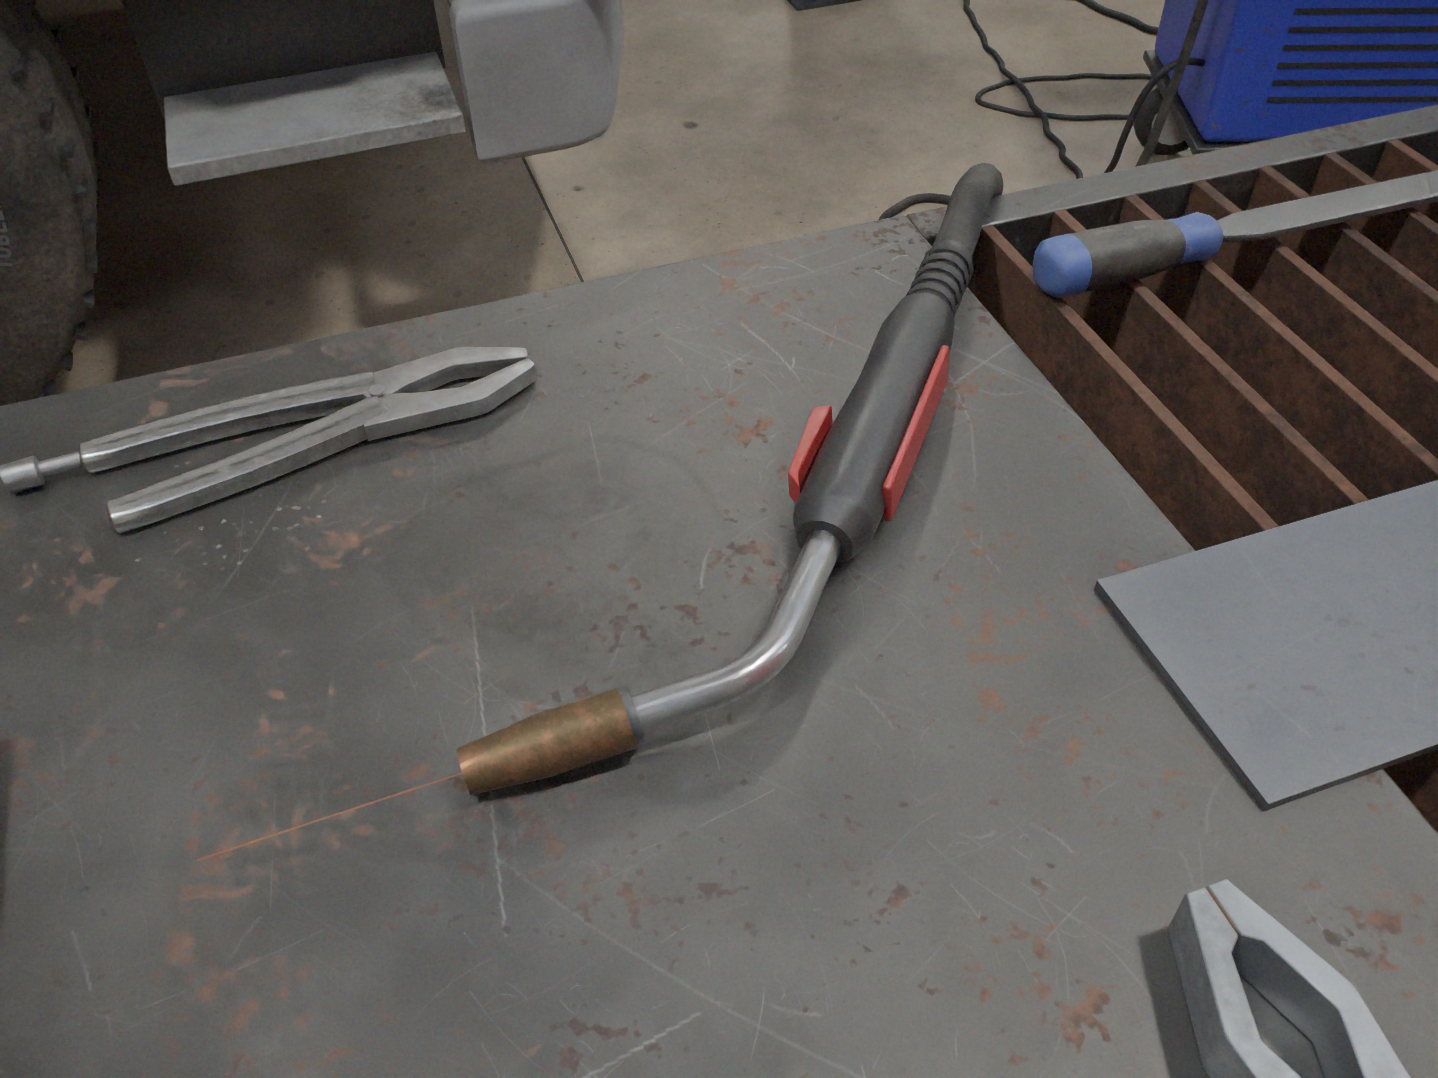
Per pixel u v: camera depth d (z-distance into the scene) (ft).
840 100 8.808
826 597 1.758
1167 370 2.241
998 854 1.466
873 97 8.830
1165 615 1.699
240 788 1.553
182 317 7.101
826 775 1.549
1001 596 1.752
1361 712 1.578
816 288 2.297
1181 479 2.004
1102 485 1.908
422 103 5.711
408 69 5.967
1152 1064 1.289
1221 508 1.921
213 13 5.657
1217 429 2.145
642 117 8.690
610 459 1.974
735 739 1.590
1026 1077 1.282
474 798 1.536
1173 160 2.604
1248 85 6.733
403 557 1.831
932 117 8.601
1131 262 2.221
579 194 7.967
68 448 2.023
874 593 1.761
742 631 1.717
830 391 2.083
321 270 7.412
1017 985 1.352
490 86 5.586
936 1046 1.307
